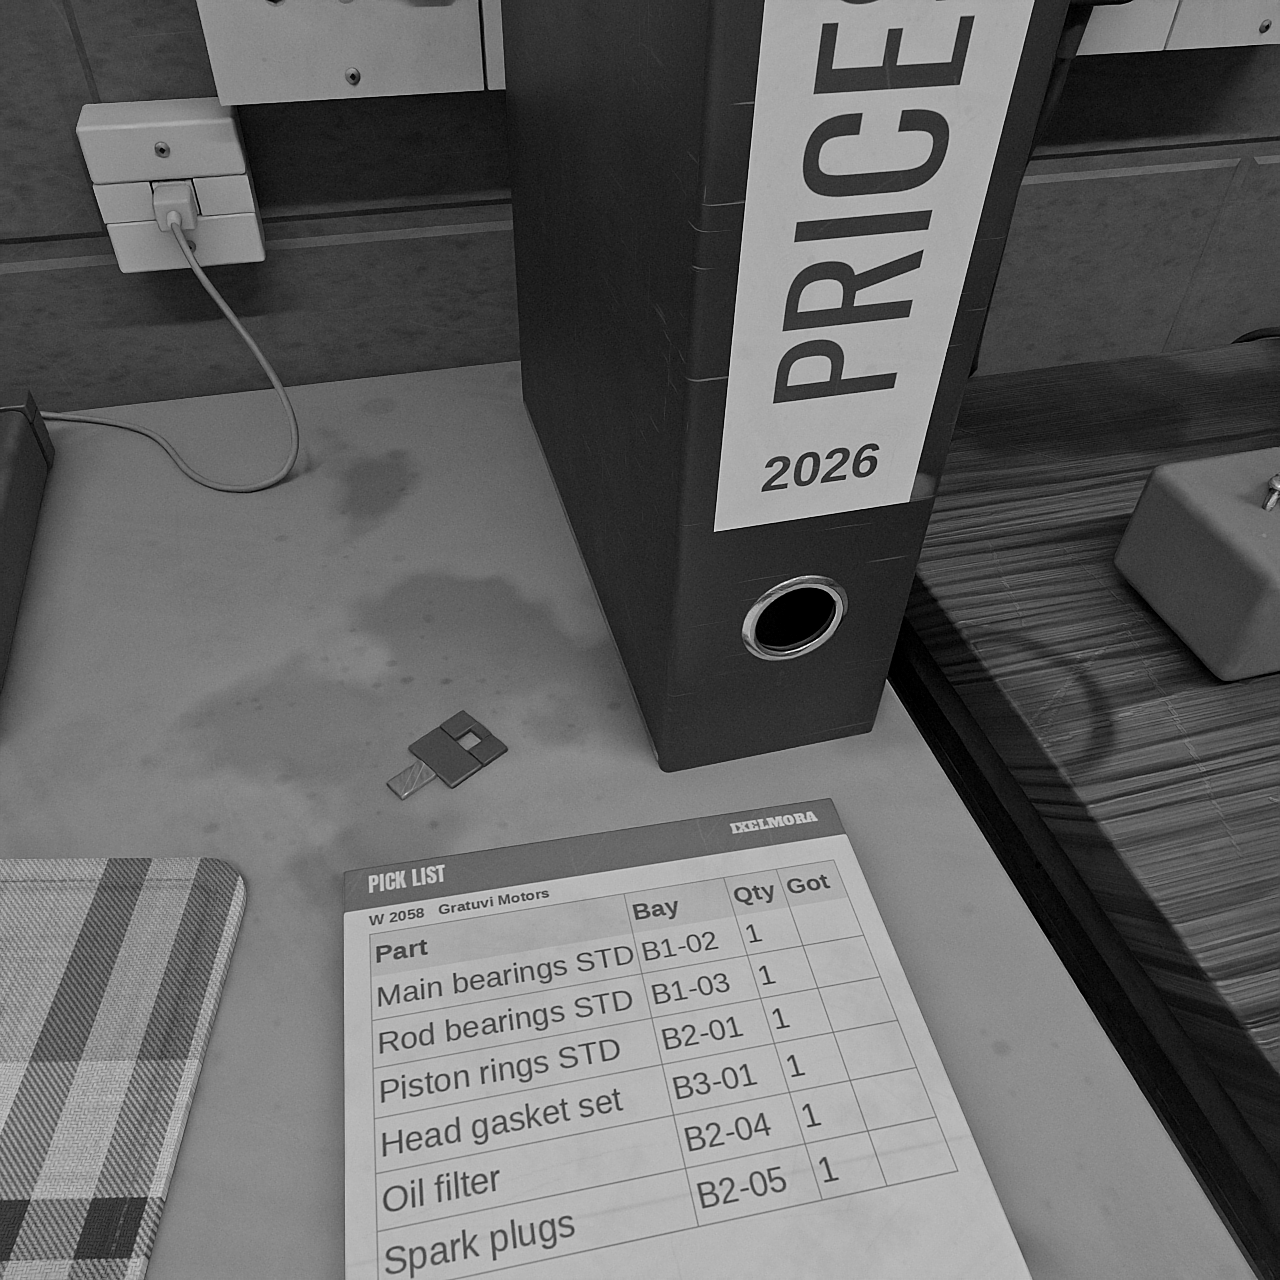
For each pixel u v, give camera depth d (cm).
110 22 41.8
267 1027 28.6
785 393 26.1
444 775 34.7
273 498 45.8
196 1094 27.3
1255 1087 32.5
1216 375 61.5
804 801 34.6
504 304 54.1
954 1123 26.0
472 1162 25.1
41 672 37.9
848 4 20.3
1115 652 44.4
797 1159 25.3
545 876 30.9
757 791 34.8
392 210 49.6
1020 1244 25.2
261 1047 28.2
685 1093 26.4
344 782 34.7
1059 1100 27.7
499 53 42.1
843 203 23.0
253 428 49.6
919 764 35.9
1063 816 40.0
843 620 32.3
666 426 27.6
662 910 30.2
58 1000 28.6
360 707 37.1
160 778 34.6
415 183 49.0
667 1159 25.3
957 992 29.9
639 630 34.8
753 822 32.5
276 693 37.5
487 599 41.4
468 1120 25.8
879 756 36.1
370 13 40.0
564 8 30.6
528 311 45.7
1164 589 44.2
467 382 53.1
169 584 41.5
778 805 34.5
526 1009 27.9
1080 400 59.1
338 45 40.5
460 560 43.0
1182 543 42.7
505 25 39.8
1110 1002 49.6
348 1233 23.9
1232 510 41.4
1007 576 47.9
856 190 22.9
